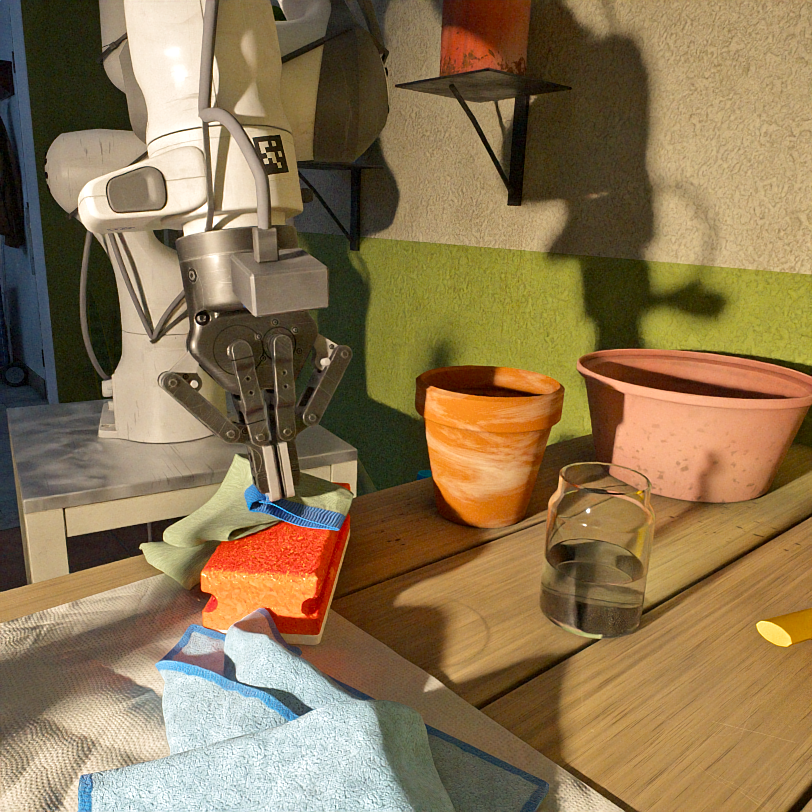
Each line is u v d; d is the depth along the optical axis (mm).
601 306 1054
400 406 1470
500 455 547
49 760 318
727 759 338
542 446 568
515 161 1125
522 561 527
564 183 1074
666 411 621
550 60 1061
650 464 653
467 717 357
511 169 1133
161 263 869
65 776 309
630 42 957
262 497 468
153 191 386
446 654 411
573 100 1040
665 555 545
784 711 373
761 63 832
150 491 789
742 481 640
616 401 657
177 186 390
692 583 510
